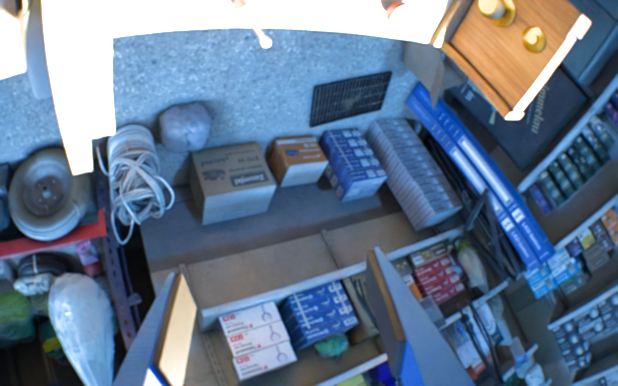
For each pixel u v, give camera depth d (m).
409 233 2.244
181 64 1.294
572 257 1.461
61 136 1.271
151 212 1.424
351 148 2.055
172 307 0.082
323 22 0.504
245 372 1.275
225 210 1.776
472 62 0.581
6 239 1.420
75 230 1.265
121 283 1.223
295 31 1.385
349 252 2.033
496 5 0.450
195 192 1.816
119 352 1.756
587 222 1.341
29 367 1.462
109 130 0.278
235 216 1.868
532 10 0.431
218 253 1.798
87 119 0.256
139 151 1.309
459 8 0.543
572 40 0.400
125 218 1.323
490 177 1.754
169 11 0.386
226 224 1.907
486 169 1.764
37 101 1.065
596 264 1.381
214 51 1.311
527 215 1.611
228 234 1.877
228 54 1.354
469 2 0.535
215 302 1.648
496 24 0.504
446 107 1.927
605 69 1.252
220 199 1.675
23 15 0.266
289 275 1.846
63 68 0.177
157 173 1.463
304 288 1.508
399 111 2.206
